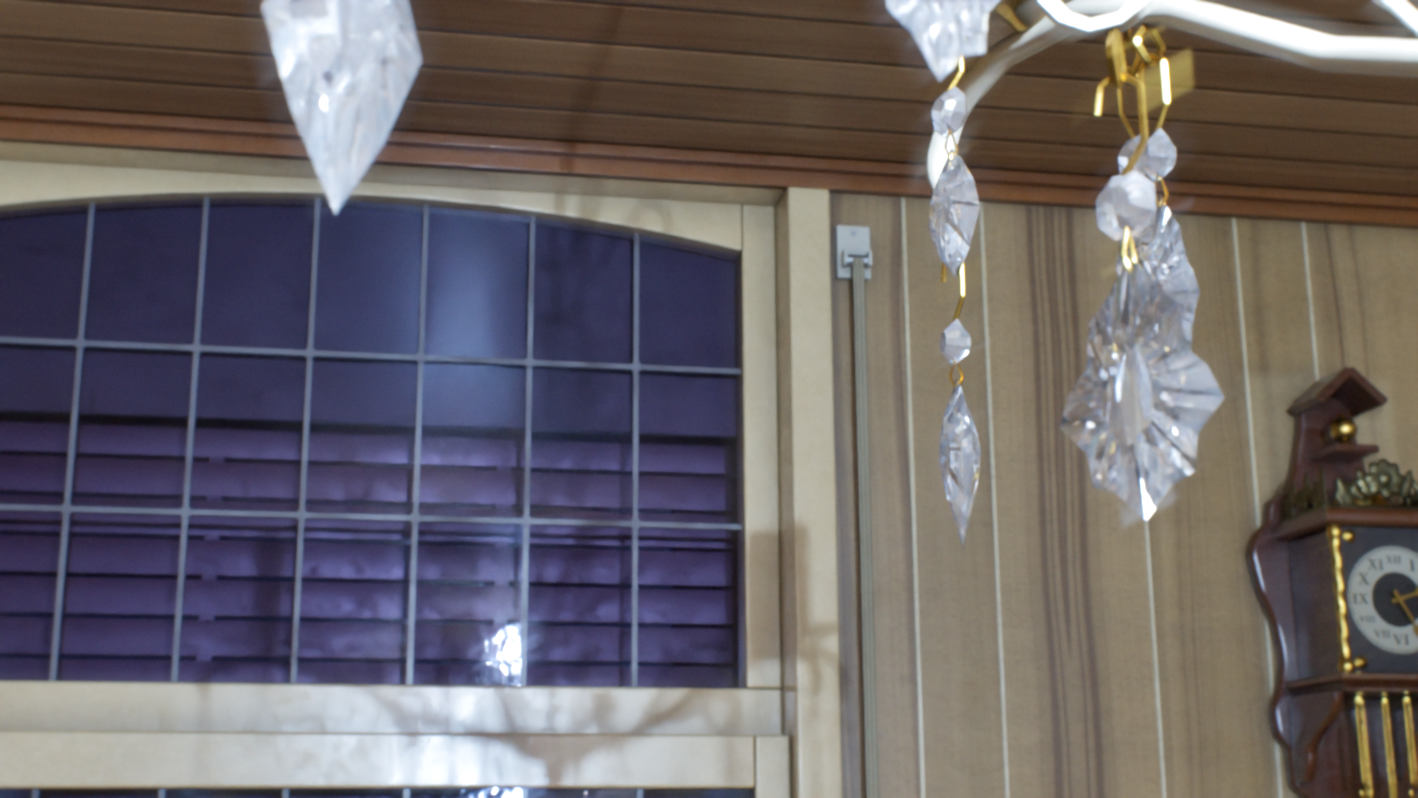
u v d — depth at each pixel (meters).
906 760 2.123
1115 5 0.478
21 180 2.157
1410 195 2.398
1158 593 2.233
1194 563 2.251
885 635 2.155
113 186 2.176
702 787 2.090
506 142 2.183
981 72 0.527
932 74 2.012
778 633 2.195
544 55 1.959
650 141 2.200
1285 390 2.333
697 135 2.182
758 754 2.109
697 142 2.204
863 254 2.256
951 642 2.168
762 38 1.920
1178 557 2.249
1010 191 2.311
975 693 2.158
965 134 2.183
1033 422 2.257
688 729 2.146
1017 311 2.290
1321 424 2.309
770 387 2.269
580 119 2.132
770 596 2.204
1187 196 2.357
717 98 2.074
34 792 1.969
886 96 2.071
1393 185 2.361
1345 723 2.216
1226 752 2.199
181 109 2.097
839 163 2.259
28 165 2.163
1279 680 2.218
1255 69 2.004
